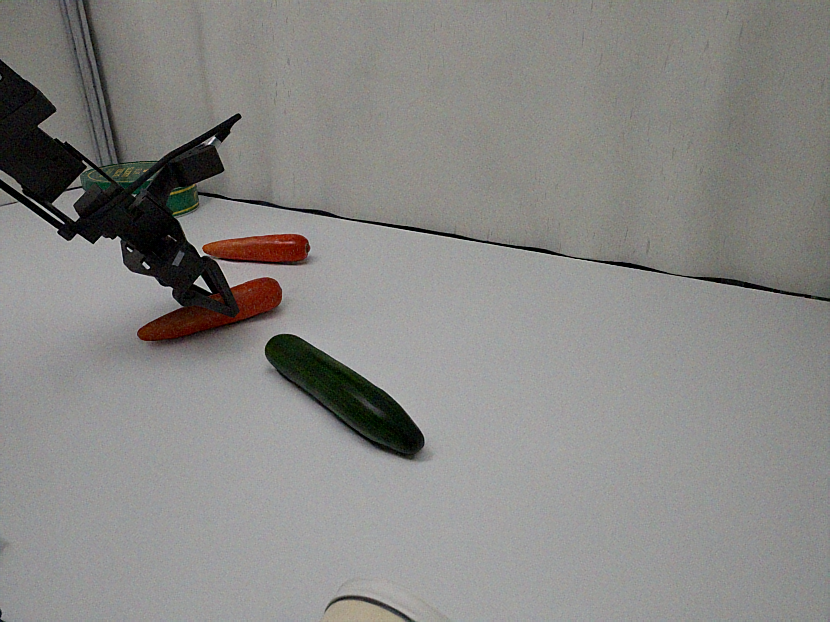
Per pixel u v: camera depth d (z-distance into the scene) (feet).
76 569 1.082
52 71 3.550
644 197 2.485
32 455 1.376
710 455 1.404
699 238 2.410
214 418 1.520
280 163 3.320
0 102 1.352
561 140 2.539
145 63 3.480
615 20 2.240
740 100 2.167
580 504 1.251
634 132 2.390
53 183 1.533
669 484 1.310
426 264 2.583
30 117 1.408
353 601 0.778
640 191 2.483
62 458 1.368
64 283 2.341
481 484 1.305
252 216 3.250
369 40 2.767
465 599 1.035
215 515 1.211
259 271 2.484
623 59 2.285
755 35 2.069
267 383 1.678
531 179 2.676
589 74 2.360
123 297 2.221
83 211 1.543
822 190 2.155
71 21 3.469
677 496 1.276
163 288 2.305
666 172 2.392
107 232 1.596
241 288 1.994
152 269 1.626
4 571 1.076
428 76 2.715
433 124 2.799
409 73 2.758
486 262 2.614
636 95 2.329
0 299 2.192
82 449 1.399
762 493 1.286
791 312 2.161
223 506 1.235
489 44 2.502
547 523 1.201
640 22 2.216
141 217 1.700
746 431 1.493
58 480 1.300
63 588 1.044
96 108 3.713
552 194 2.661
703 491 1.291
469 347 1.888
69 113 3.695
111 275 2.425
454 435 1.466
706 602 1.033
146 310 2.117
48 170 1.500
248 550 1.129
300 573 1.082
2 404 1.566
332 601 0.819
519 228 2.791
